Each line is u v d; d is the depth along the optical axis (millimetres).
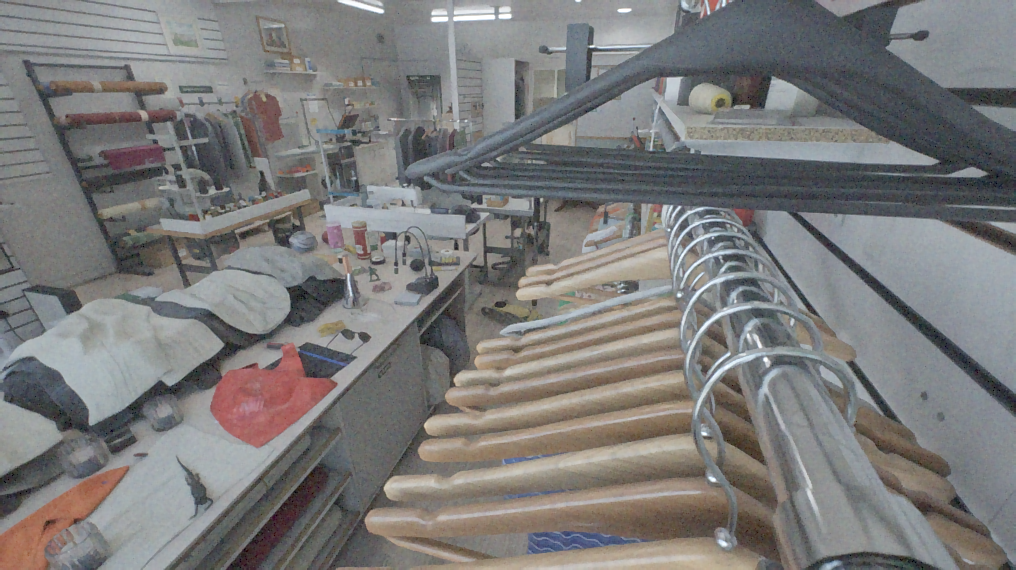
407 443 2171
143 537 958
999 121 356
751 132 527
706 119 631
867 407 409
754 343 157
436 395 2366
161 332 1405
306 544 1594
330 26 6954
